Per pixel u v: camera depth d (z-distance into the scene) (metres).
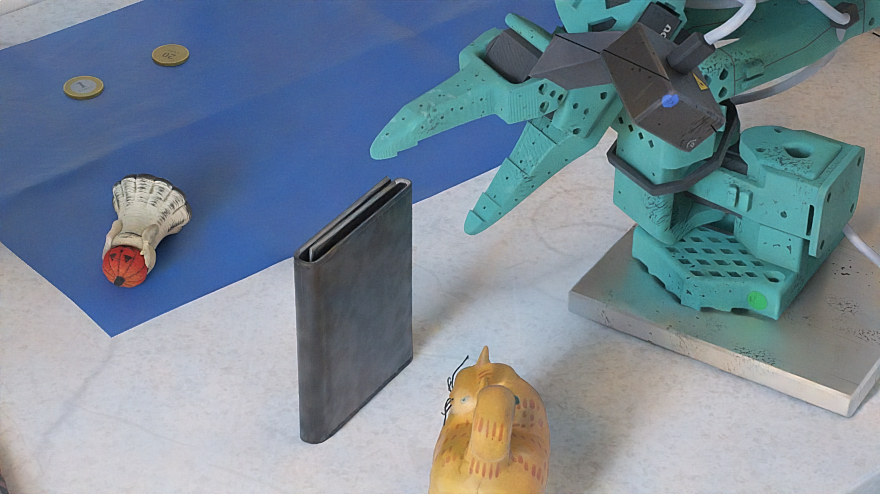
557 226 1.127
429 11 1.309
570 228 1.126
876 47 1.281
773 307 1.034
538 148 0.986
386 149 0.933
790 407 1.008
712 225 1.100
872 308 1.048
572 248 1.111
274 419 0.998
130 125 1.201
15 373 1.024
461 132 1.199
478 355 1.038
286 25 1.295
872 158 1.183
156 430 0.991
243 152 1.181
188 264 1.095
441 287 1.083
